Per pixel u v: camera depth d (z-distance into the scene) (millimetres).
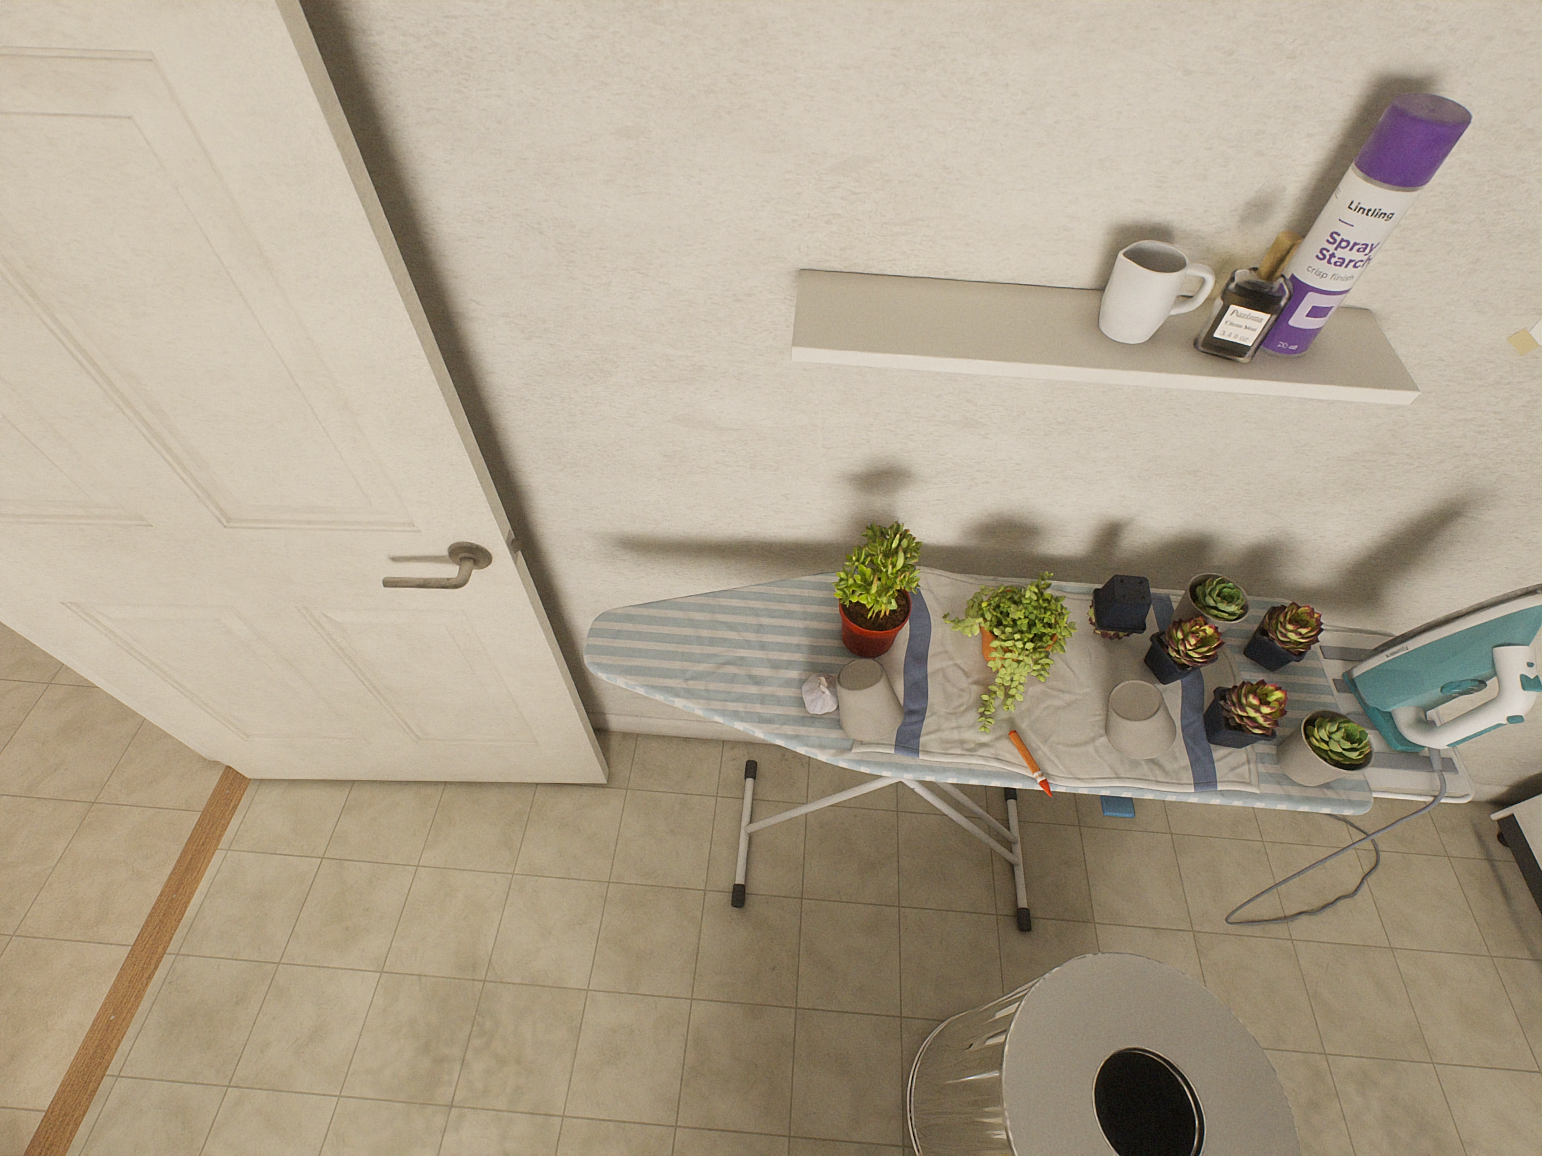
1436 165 661
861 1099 1553
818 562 1358
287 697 1526
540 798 1893
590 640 1139
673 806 1892
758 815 1885
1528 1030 1662
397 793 1889
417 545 1118
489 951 1690
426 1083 1546
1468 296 863
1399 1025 1660
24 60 615
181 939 1685
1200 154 762
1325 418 1017
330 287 772
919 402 1045
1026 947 1729
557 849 1823
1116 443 1080
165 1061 1554
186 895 1735
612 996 1646
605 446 1159
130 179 685
